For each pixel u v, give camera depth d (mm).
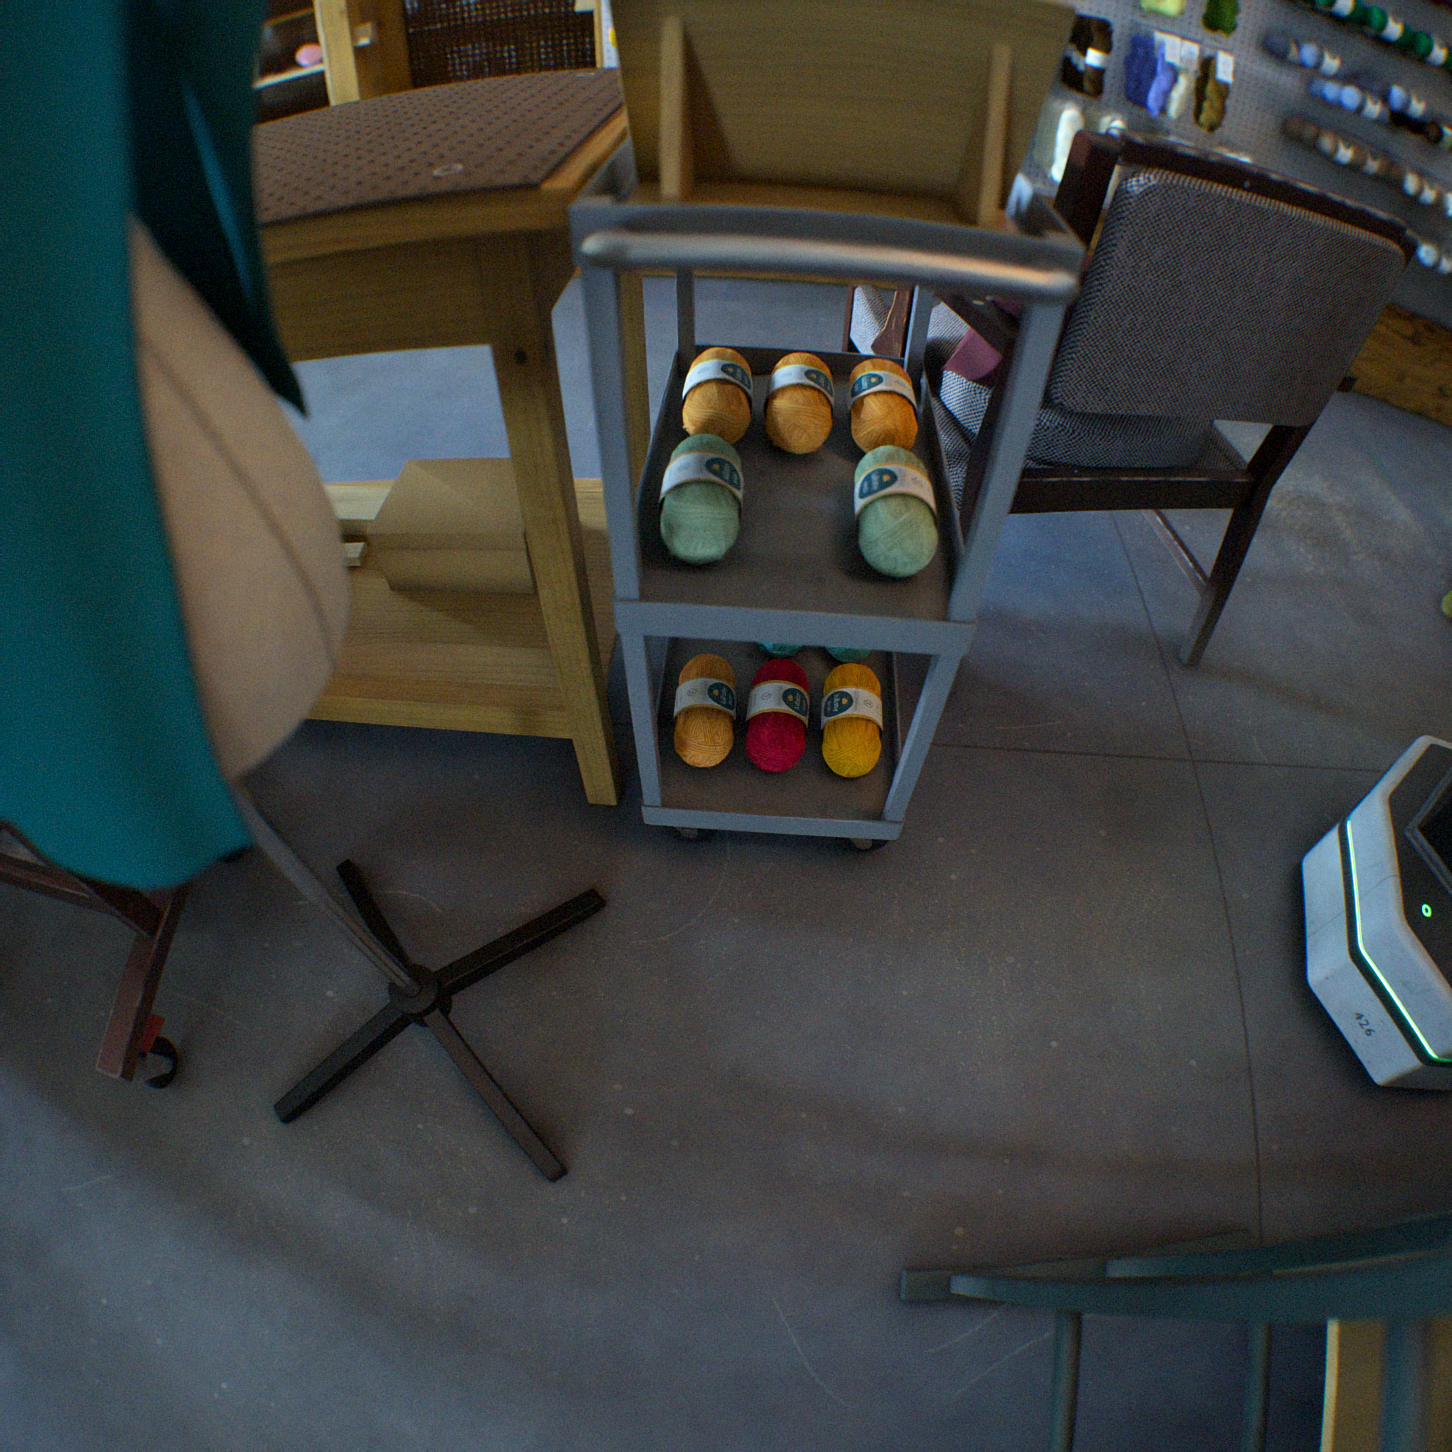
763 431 966
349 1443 643
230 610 317
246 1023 989
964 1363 739
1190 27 1394
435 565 1135
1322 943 968
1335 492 1793
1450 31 1036
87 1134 849
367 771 1250
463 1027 1011
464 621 1143
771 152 507
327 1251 808
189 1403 632
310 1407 667
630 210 442
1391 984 818
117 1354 651
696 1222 866
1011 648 1409
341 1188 863
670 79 408
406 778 1243
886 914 1116
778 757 1059
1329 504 1754
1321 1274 243
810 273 395
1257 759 1265
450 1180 885
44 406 194
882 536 761
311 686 393
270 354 360
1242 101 1534
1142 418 1058
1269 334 775
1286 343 787
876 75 417
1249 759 1265
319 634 386
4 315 163
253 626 332
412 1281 797
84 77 134
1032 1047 992
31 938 1028
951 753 1276
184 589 294
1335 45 1263
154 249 260
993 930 1097
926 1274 794
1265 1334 459
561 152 505
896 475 790
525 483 743
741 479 827
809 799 1087
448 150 544
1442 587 1588
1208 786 1234
